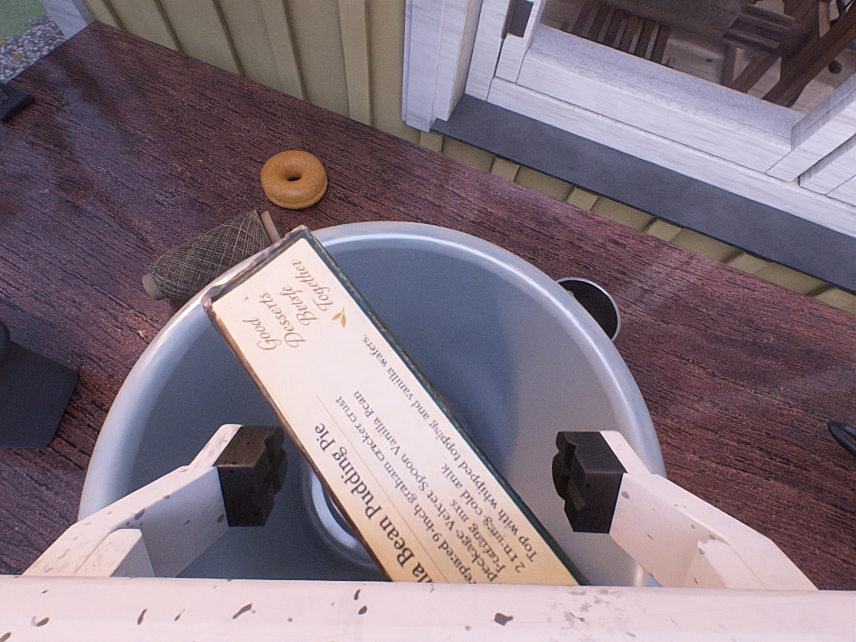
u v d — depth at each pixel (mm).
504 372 320
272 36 693
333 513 411
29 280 495
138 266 514
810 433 489
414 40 585
